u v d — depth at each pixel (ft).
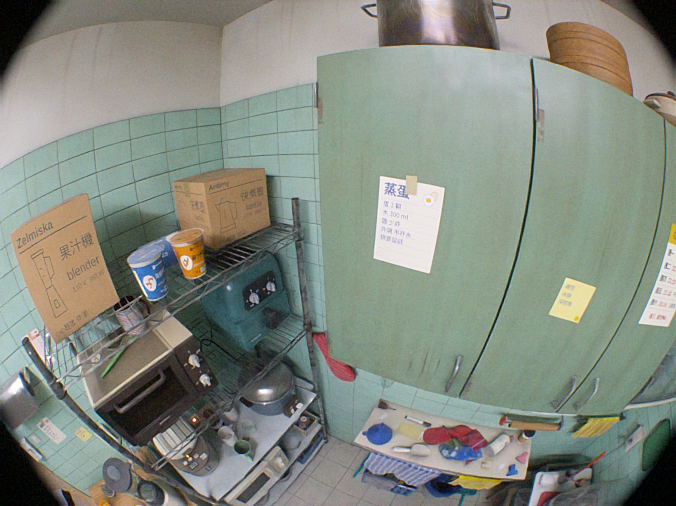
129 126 1.921
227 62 2.651
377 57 1.056
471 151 1.043
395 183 1.298
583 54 0.556
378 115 1.196
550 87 0.692
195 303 3.354
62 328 0.886
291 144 2.683
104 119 1.581
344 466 4.423
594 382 0.932
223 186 2.205
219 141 3.196
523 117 0.840
